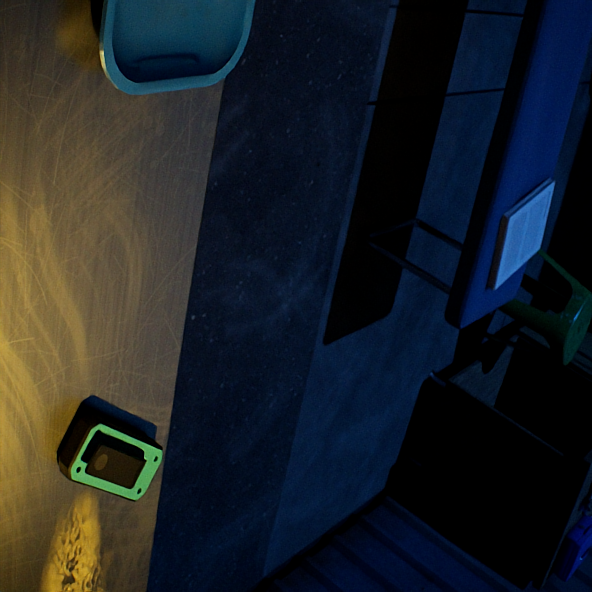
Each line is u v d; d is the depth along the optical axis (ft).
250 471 9.027
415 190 9.514
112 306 1.958
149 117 1.820
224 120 6.582
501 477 11.355
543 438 13.282
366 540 11.462
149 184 1.901
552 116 8.024
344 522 11.769
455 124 9.673
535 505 11.096
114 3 1.531
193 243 2.102
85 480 2.025
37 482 1.975
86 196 1.765
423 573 11.145
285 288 8.196
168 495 7.975
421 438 12.706
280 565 10.677
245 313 7.830
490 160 7.645
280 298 8.194
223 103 6.496
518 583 11.417
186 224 2.054
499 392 13.573
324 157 7.860
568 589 11.523
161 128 1.862
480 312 8.463
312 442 9.906
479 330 12.772
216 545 9.070
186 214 2.040
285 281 8.149
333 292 8.946
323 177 7.974
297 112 7.271
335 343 9.412
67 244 1.774
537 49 7.199
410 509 12.237
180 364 7.351
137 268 1.977
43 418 1.913
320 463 10.293
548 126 8.036
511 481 11.267
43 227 1.703
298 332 8.700
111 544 2.309
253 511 9.428
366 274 9.363
